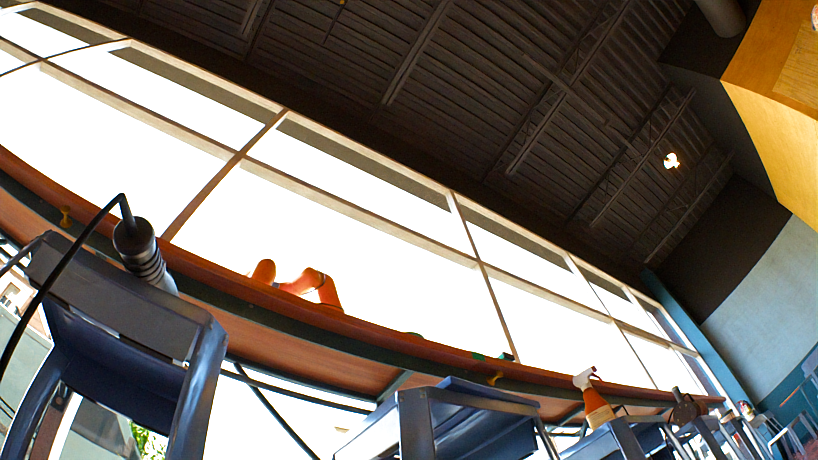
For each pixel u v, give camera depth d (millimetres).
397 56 3335
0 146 437
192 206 1269
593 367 1023
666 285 5158
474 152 4027
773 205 3706
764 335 3214
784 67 1846
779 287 3248
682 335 4249
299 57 3226
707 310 4266
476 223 3601
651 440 764
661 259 5398
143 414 403
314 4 2989
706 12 2483
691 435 1076
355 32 3159
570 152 4102
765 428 2405
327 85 3410
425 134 3814
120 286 302
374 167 3159
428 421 417
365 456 472
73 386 340
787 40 1807
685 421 1022
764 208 3854
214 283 688
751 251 3885
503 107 3730
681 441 1102
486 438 615
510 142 3920
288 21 3041
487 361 939
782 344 2883
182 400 255
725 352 3694
